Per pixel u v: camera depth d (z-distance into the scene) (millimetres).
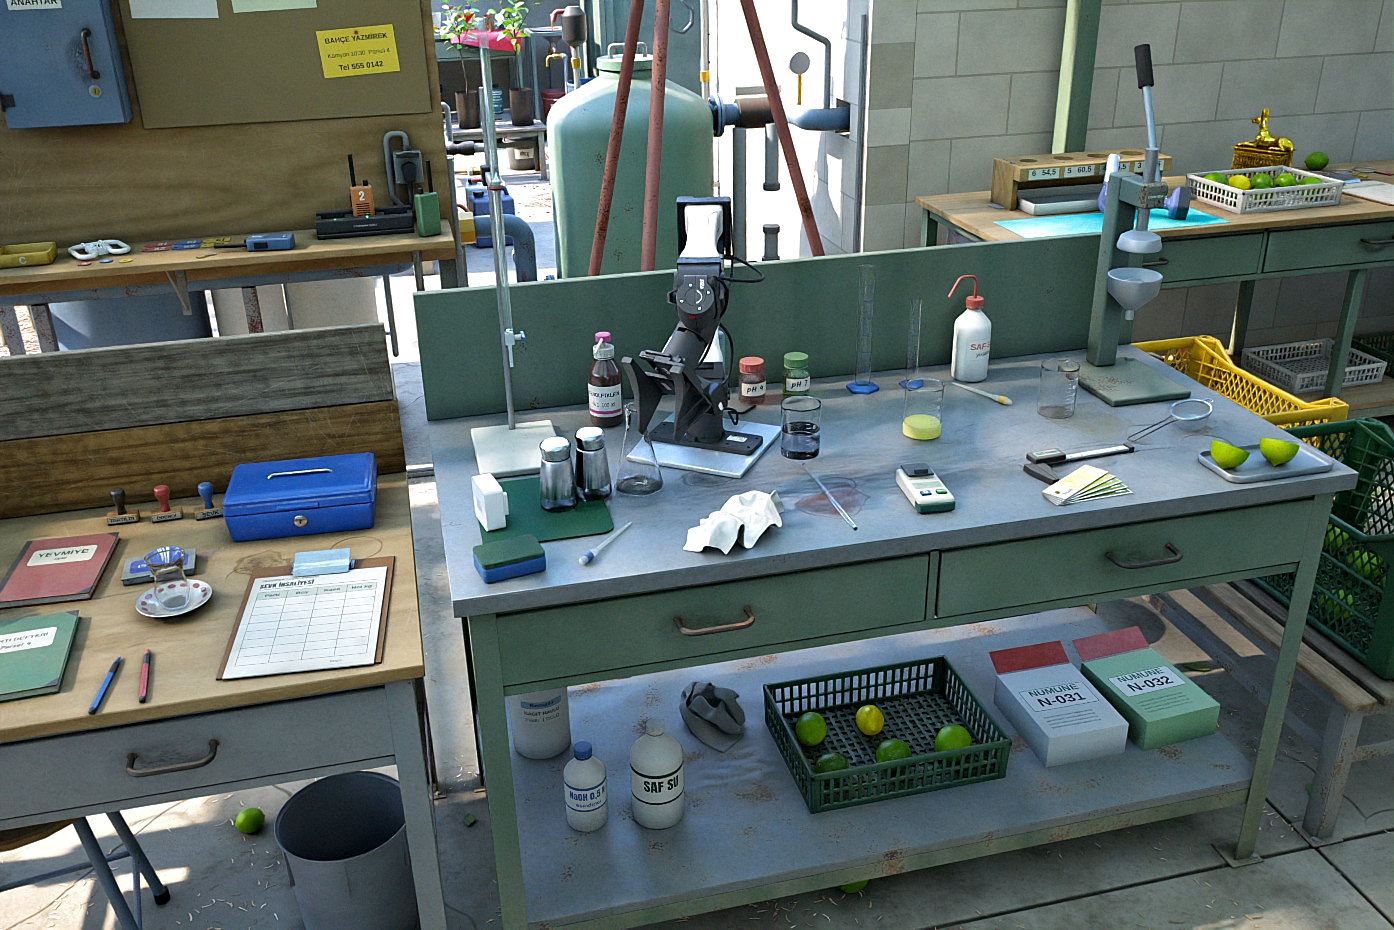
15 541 2125
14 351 4081
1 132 3157
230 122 3271
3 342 5411
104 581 1992
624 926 2086
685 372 1810
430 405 2310
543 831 2231
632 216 4084
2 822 1720
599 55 9806
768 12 4828
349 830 2326
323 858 2311
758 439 2164
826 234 4483
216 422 2225
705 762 2400
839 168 4273
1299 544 2099
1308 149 4416
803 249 4758
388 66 3308
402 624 1854
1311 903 2299
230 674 1732
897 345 2500
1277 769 2650
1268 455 2051
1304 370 4212
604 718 2536
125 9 3104
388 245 3257
